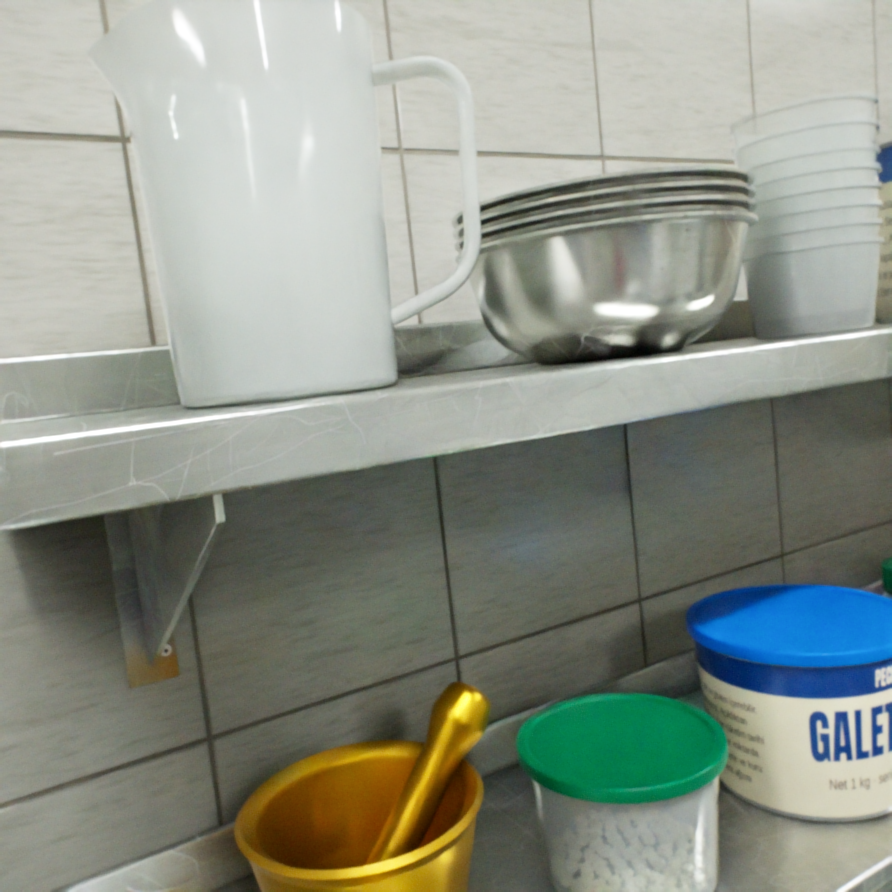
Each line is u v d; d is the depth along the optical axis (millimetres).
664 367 411
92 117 515
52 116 504
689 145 773
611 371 394
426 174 634
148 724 545
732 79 798
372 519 621
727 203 454
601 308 453
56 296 509
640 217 431
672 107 760
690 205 441
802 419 868
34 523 272
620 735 535
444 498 652
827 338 475
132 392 524
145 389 528
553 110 693
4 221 493
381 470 623
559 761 510
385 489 626
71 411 507
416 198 631
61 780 520
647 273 445
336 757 495
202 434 298
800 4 842
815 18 854
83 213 515
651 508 765
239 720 575
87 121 514
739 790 601
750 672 569
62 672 518
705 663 610
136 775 542
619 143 730
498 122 666
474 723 456
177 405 516
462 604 664
